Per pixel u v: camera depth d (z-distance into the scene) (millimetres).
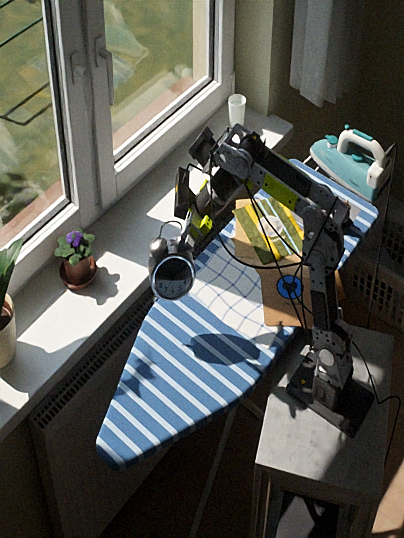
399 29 2893
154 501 2601
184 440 2765
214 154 1586
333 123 3059
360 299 3162
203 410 1738
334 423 1753
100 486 2267
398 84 3013
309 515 2277
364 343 1921
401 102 3042
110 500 2357
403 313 3014
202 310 1937
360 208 2193
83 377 2009
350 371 1765
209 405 1747
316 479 1668
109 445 1675
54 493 2057
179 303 1952
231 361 1830
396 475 2657
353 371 1765
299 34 2523
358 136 2204
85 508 2225
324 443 1729
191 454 2726
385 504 2583
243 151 1547
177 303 1952
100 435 1693
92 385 2013
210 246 2089
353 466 1687
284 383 1842
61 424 1950
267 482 1727
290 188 1530
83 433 2072
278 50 2437
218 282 2000
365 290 3105
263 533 1855
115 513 2407
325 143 2309
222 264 2043
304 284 1990
